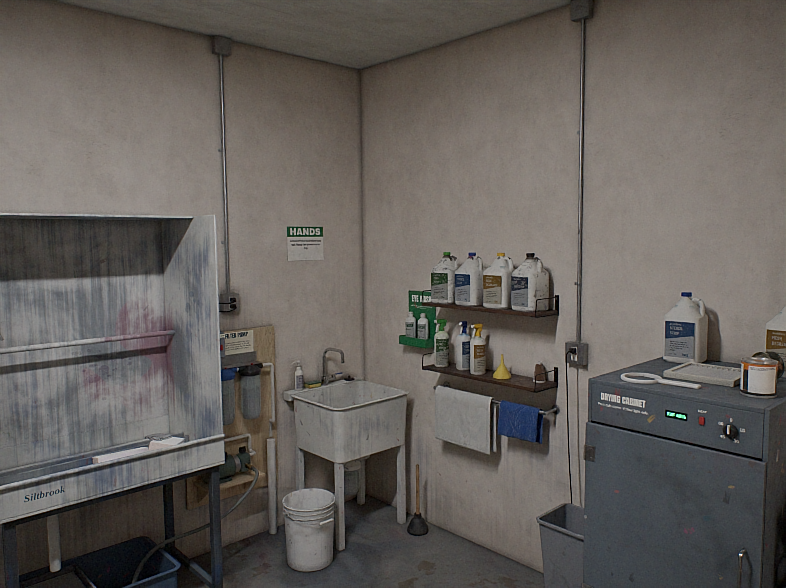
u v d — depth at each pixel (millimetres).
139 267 3246
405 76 3992
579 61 3103
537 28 3266
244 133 3738
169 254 3257
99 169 3199
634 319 2980
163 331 3238
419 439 4110
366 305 4417
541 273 3207
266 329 3894
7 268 2845
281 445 4037
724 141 2641
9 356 2870
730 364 2630
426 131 3889
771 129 2510
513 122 3412
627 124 2944
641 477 2243
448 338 3722
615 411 2320
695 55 2704
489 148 3542
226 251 3685
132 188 3315
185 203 3516
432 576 3435
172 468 2797
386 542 3824
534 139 3322
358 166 4339
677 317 2656
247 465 3666
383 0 3049
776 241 2523
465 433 3644
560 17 3164
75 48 3092
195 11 3173
